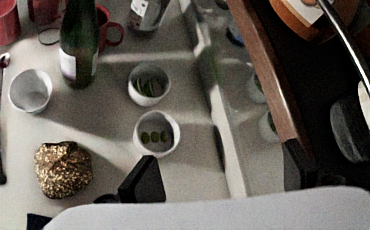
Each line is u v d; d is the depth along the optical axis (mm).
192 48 655
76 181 383
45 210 365
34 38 490
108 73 529
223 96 543
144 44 601
